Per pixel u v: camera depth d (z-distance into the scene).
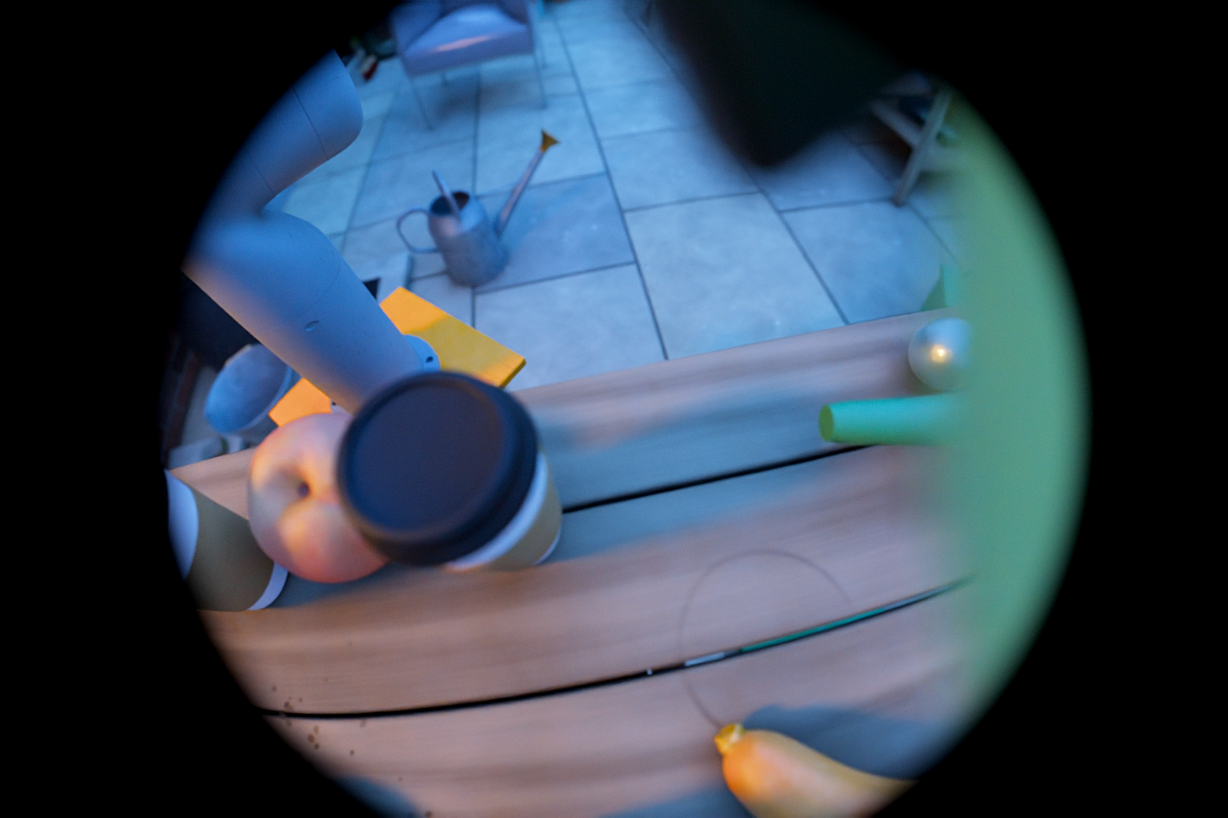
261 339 0.282
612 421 0.240
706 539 0.206
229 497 0.232
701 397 0.244
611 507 0.217
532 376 1.253
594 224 1.568
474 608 0.197
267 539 0.153
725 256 1.442
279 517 0.152
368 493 0.115
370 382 0.357
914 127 1.450
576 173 1.744
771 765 0.136
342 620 0.196
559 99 2.120
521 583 0.202
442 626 0.194
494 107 2.137
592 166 1.763
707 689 0.175
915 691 0.166
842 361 0.250
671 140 1.832
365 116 2.292
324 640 0.192
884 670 0.172
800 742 0.162
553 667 0.183
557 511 0.180
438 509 0.113
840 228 1.488
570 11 3.010
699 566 0.200
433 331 0.460
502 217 1.391
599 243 1.514
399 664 0.186
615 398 0.248
